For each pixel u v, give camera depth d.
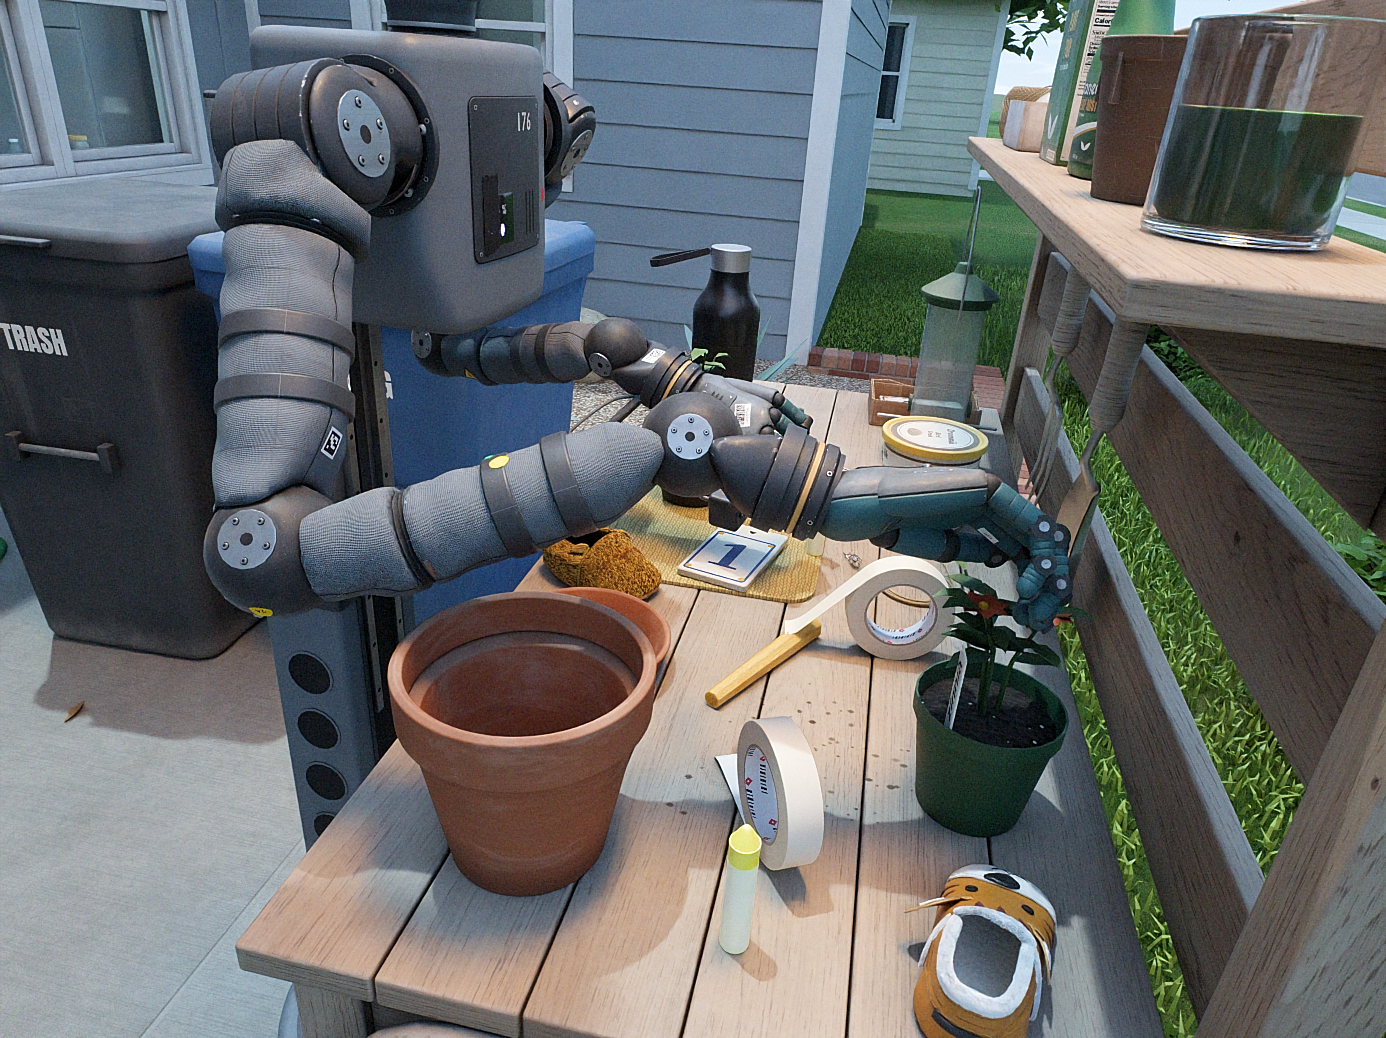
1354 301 0.320
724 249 1.081
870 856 0.602
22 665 2.173
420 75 0.647
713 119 4.130
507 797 0.497
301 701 0.999
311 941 0.520
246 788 1.857
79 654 2.224
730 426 0.532
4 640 2.257
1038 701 0.641
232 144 0.568
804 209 4.199
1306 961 0.385
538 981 0.506
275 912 0.536
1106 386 0.734
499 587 2.074
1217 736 2.172
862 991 0.512
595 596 0.832
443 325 0.738
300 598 0.533
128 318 1.807
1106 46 0.540
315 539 0.519
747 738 0.600
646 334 4.619
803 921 0.553
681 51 4.046
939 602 0.783
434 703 0.567
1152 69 0.515
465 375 1.025
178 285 1.857
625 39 4.075
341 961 0.510
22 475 2.041
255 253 0.548
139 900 1.601
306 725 1.012
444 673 0.576
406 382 1.732
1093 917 0.568
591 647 0.605
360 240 0.590
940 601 0.782
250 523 0.517
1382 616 0.405
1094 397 0.745
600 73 4.148
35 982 1.452
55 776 1.855
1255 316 0.329
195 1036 1.389
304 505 0.533
